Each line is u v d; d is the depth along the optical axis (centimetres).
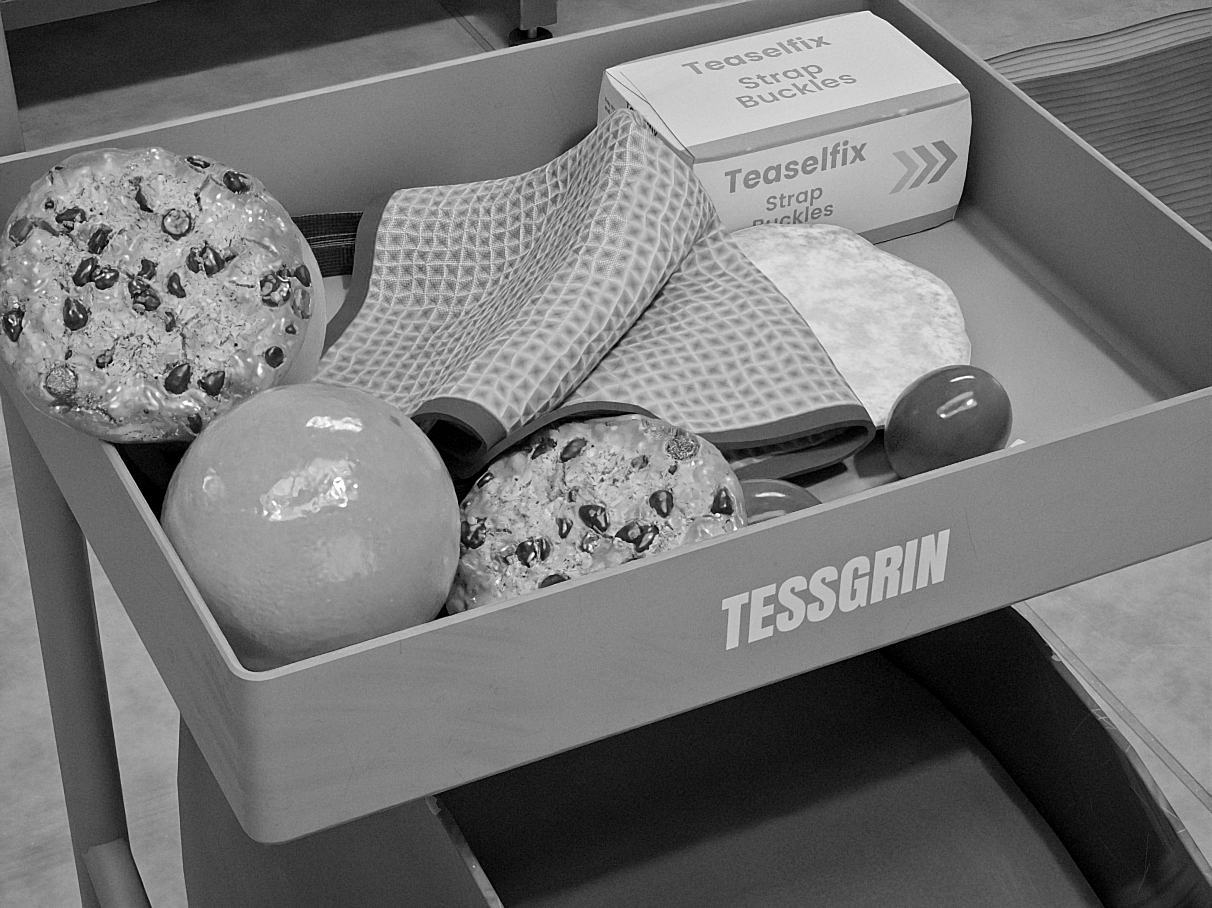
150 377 70.4
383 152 89.1
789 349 79.2
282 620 66.9
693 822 83.0
